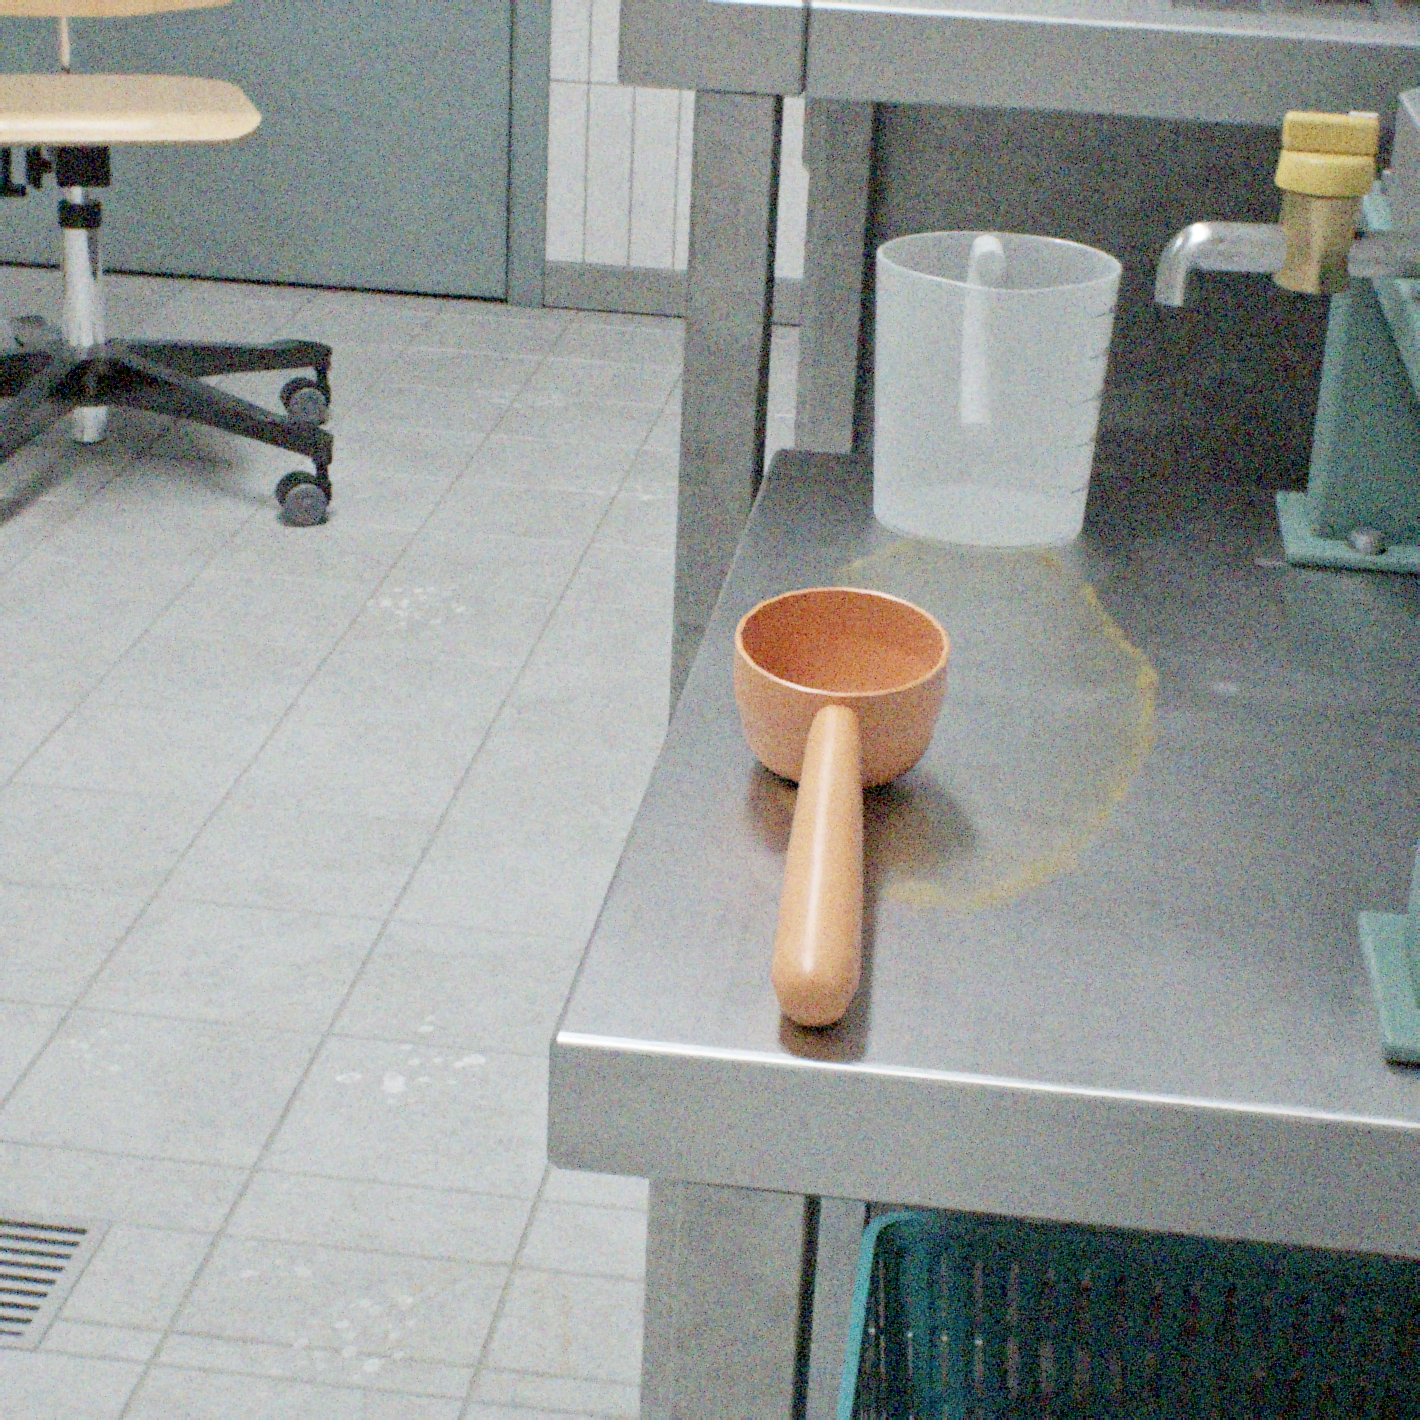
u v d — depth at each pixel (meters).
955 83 1.189
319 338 4.069
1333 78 1.169
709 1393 0.784
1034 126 1.938
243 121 3.169
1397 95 1.168
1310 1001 0.752
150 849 2.449
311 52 4.205
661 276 4.254
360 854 2.459
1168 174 1.938
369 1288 1.843
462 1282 1.855
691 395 1.265
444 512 3.351
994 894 0.805
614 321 4.237
